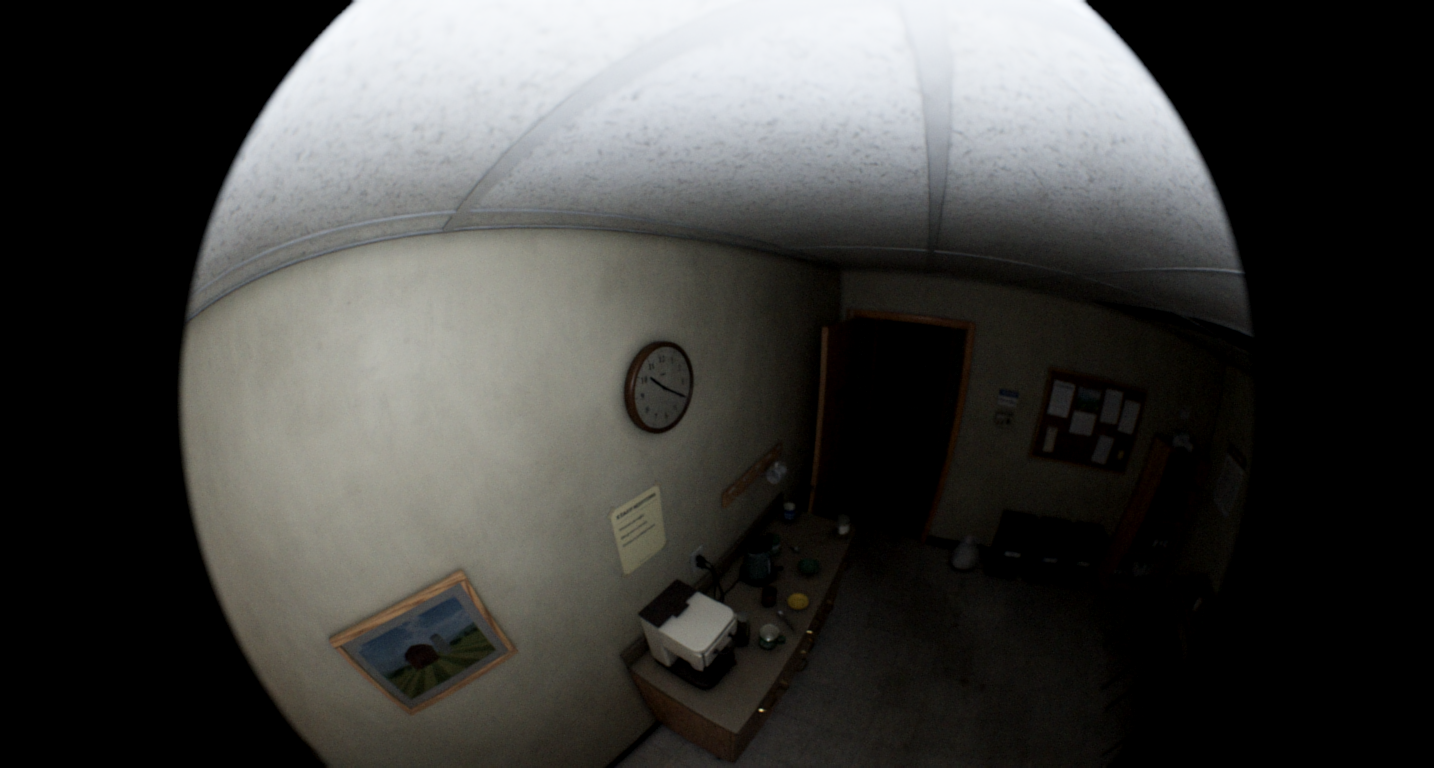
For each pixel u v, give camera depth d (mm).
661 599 1034
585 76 152
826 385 1989
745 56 147
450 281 479
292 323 210
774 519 1999
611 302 827
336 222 185
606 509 918
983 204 382
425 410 478
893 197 467
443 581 493
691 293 1087
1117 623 855
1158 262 183
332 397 306
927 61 109
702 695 938
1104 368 1412
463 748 401
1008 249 665
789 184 464
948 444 2426
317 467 276
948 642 1641
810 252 1463
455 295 495
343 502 322
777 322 1672
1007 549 1982
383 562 384
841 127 249
